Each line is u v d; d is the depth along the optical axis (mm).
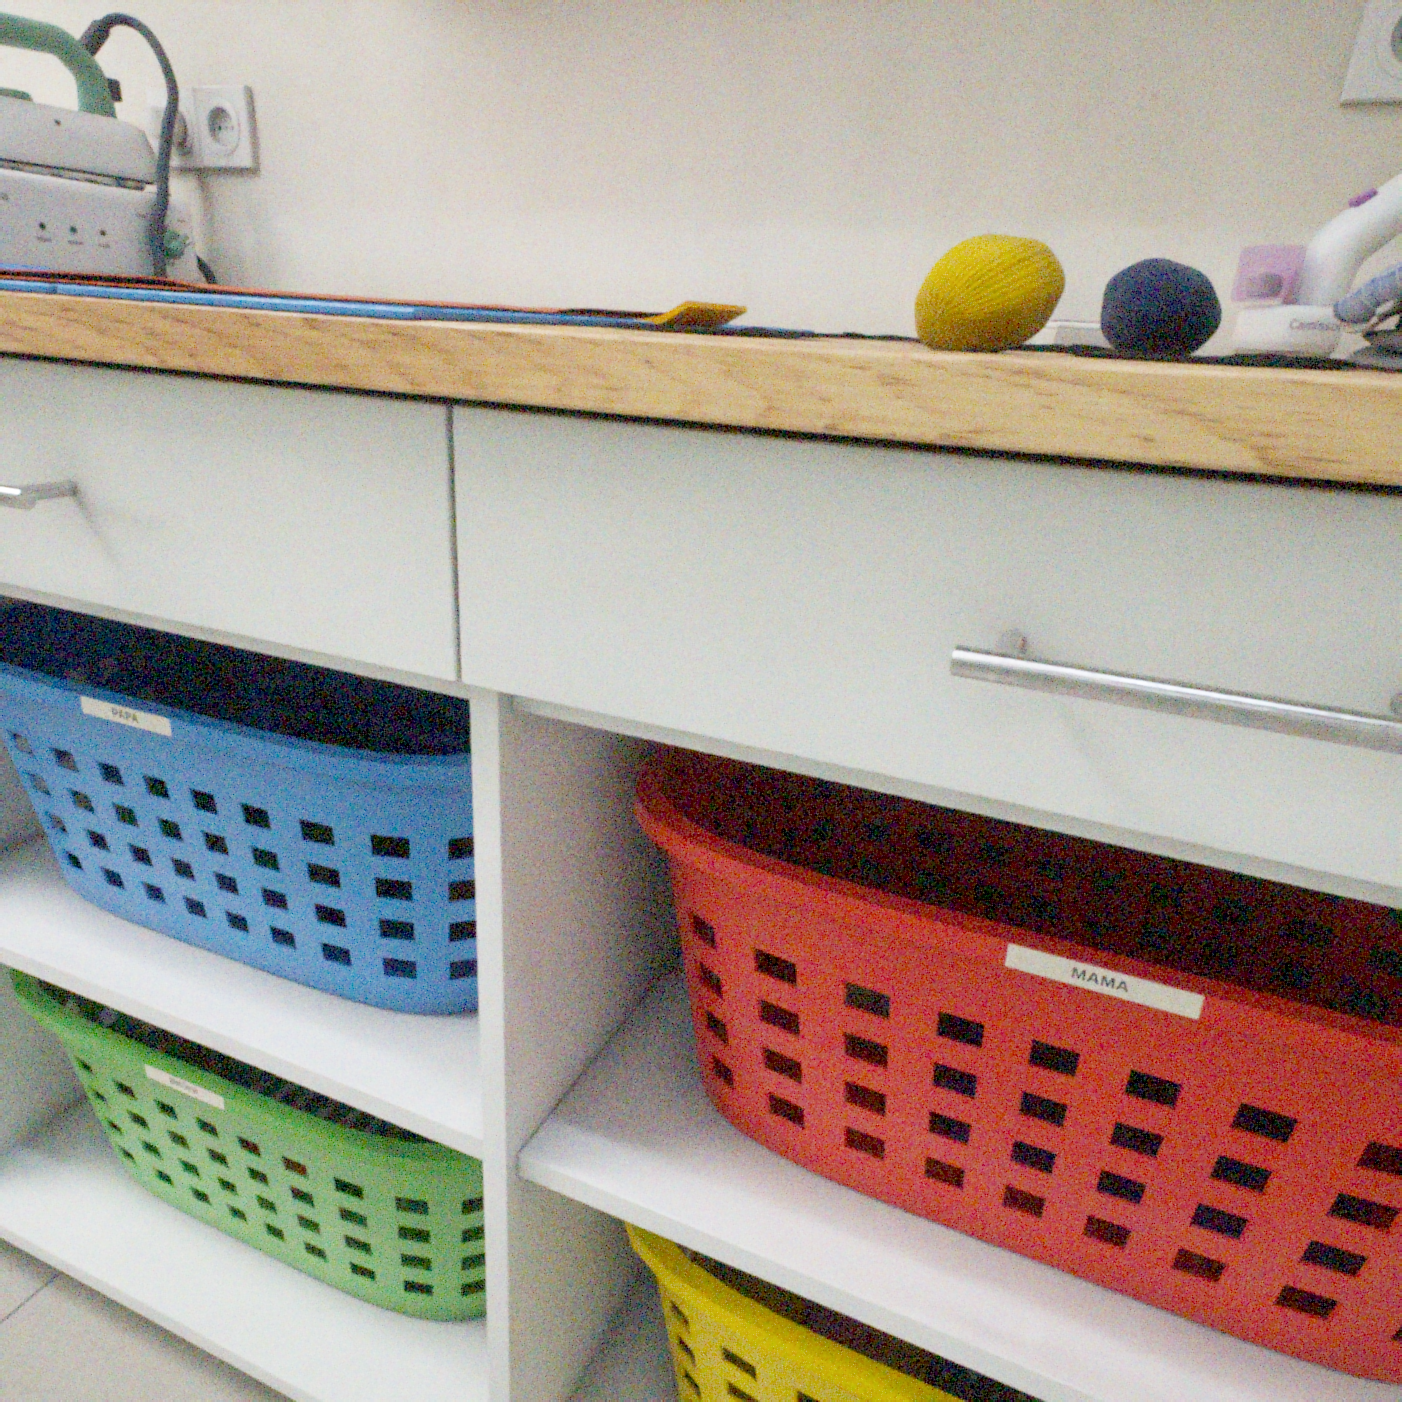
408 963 819
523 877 584
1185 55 791
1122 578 363
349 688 1124
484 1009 599
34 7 1220
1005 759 402
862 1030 567
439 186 1079
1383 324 793
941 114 869
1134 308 628
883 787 463
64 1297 970
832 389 364
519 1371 716
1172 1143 512
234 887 845
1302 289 717
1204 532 348
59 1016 875
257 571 535
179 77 1169
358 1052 725
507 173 1044
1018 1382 538
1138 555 359
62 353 515
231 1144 858
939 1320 554
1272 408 313
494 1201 651
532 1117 657
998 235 420
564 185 1023
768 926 567
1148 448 329
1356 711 314
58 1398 884
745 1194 625
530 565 464
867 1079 582
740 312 689
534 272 1065
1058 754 392
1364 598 336
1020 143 853
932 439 356
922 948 522
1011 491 370
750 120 933
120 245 1069
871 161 902
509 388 418
